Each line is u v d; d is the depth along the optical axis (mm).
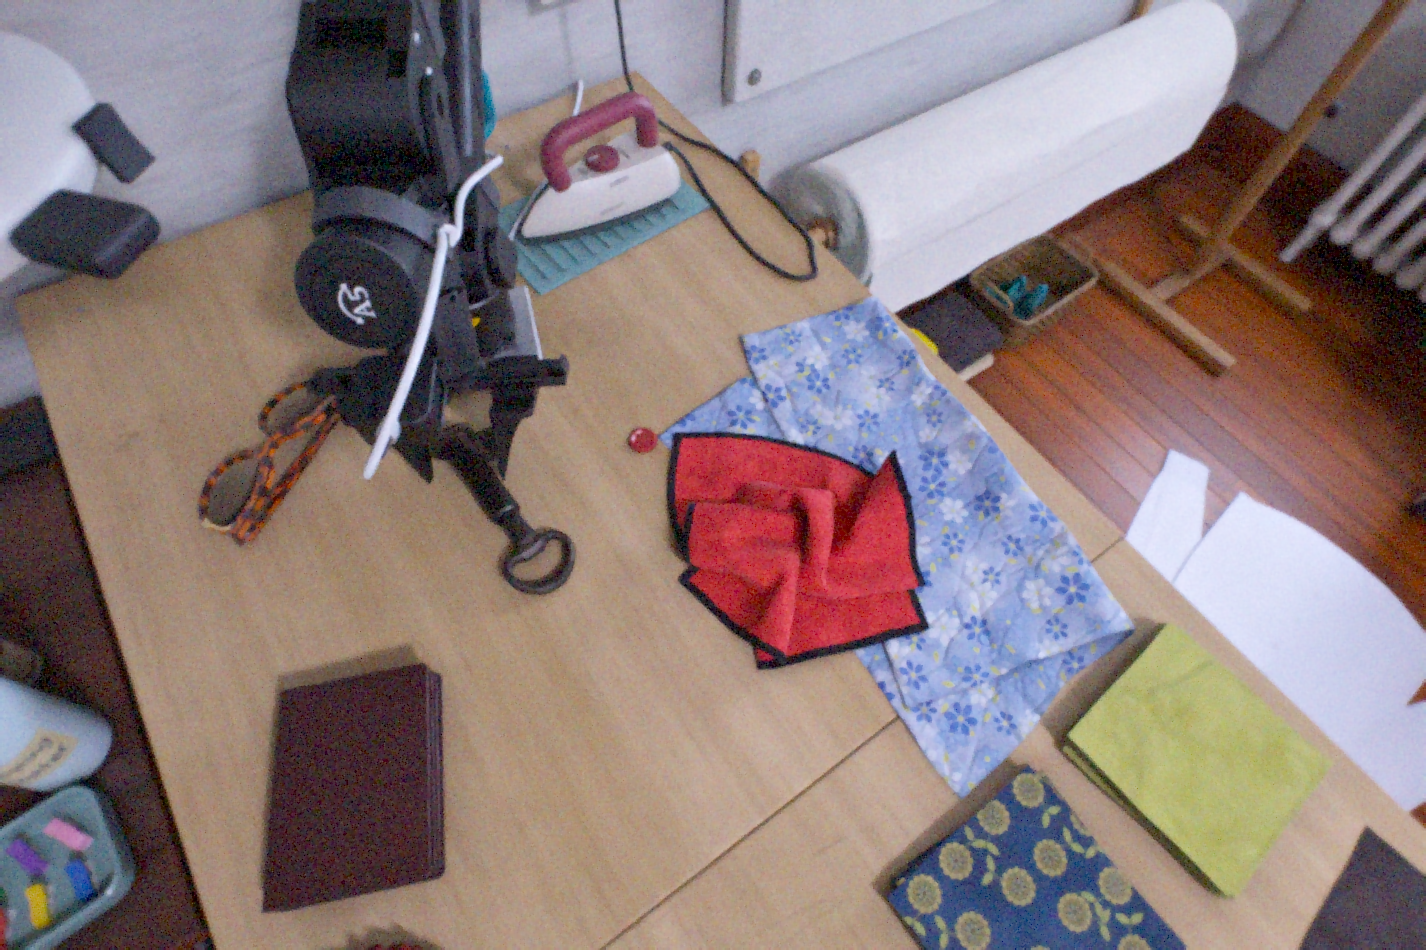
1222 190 2137
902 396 627
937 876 438
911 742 488
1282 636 1450
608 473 581
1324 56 1857
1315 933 440
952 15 1070
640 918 434
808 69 982
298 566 532
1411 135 1728
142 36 578
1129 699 490
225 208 708
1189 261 1879
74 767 529
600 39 810
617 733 484
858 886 445
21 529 644
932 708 499
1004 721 496
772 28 897
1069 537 553
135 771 551
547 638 513
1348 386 1785
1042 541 559
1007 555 557
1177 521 1571
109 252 267
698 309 669
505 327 600
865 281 1060
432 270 377
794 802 467
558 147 630
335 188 375
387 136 385
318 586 525
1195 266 1873
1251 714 488
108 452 572
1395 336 1875
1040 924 427
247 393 605
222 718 477
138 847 526
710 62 919
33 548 636
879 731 493
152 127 626
